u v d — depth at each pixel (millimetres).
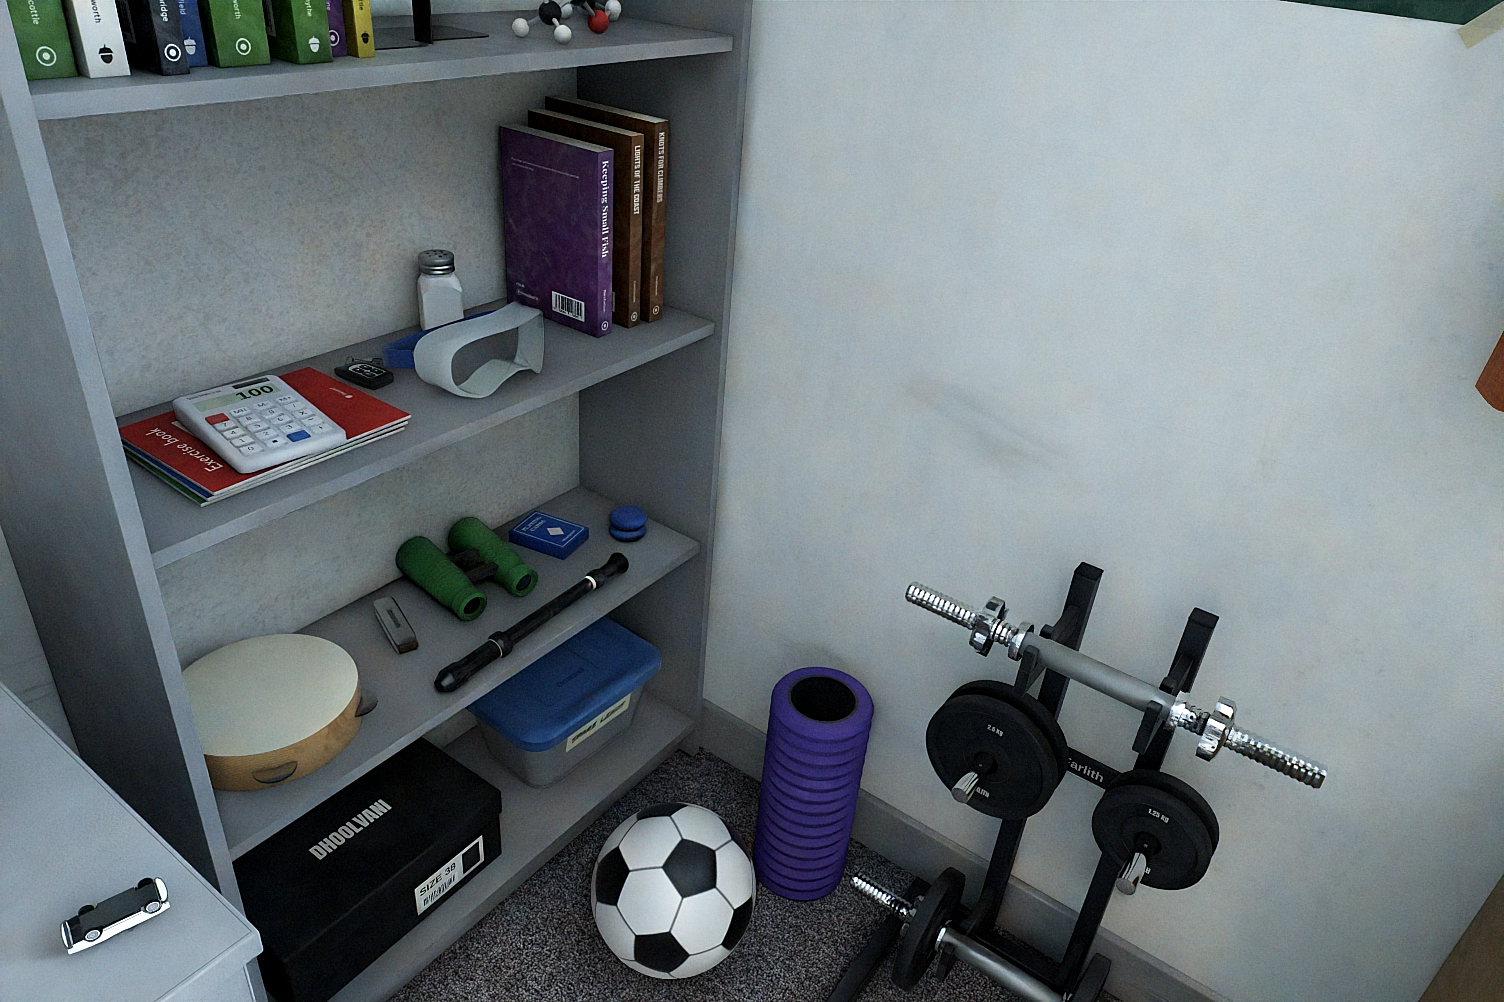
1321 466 998
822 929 1448
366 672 1206
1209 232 980
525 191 1228
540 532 1455
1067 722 1289
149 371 1001
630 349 1228
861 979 1354
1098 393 1105
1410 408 935
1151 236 1013
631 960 1285
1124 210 1018
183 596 1118
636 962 1280
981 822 1439
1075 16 979
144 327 982
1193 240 991
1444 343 901
